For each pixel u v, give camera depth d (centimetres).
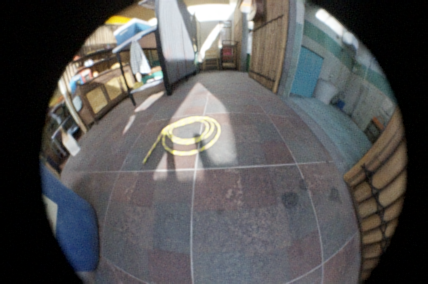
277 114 60.7
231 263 18.7
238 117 55.6
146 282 11.7
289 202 27.8
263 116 57.5
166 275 15.0
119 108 104.3
